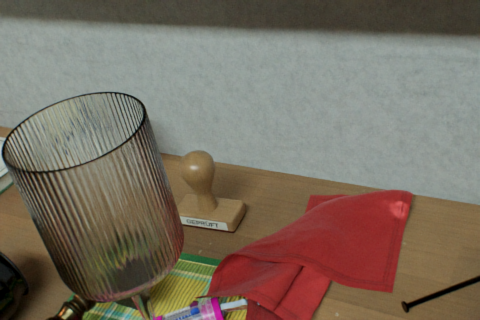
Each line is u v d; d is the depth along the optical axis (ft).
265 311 1.470
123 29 1.990
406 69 1.592
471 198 1.731
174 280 1.661
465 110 1.582
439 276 1.525
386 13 1.530
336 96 1.744
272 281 1.503
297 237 1.623
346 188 1.868
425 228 1.669
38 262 1.853
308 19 1.643
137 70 2.069
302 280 1.560
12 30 2.260
